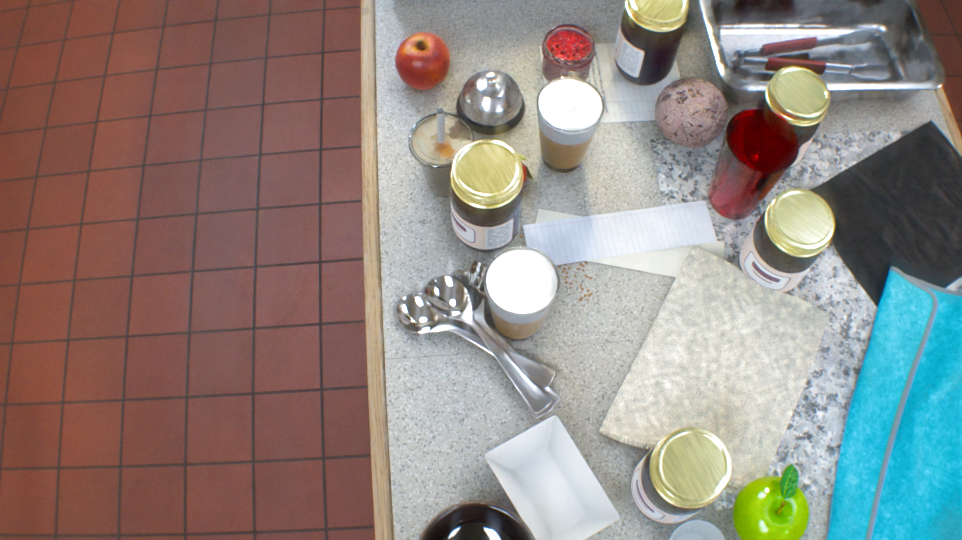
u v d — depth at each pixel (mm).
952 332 952
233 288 1935
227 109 2135
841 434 914
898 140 1076
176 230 1992
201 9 2273
